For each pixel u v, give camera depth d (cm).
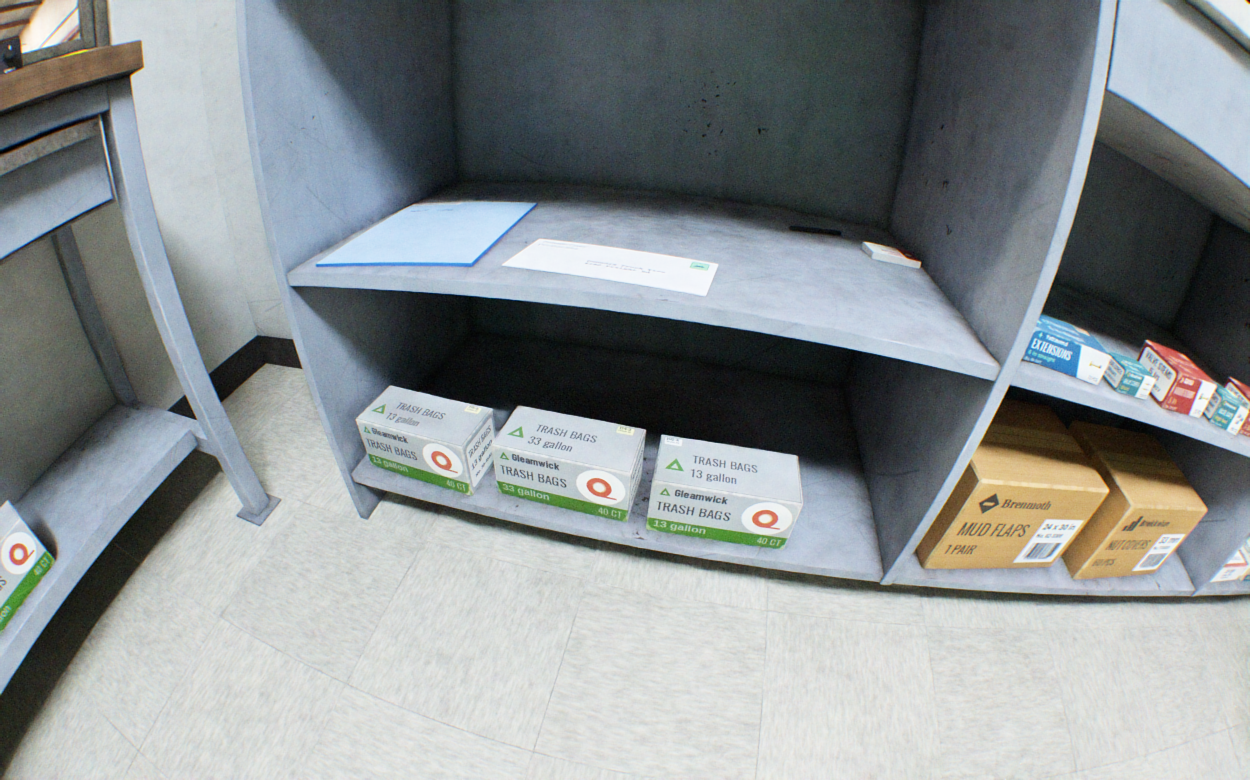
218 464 96.9
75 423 68.2
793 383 109.1
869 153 78.2
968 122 50.1
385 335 86.2
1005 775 48.5
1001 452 61.1
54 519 51.3
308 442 105.1
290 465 98.7
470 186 94.4
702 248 64.7
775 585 81.2
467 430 76.1
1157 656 56.1
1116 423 92.2
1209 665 49.0
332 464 100.0
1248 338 45.9
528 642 71.9
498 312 118.2
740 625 75.2
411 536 86.7
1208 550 53.5
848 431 96.1
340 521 87.8
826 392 106.9
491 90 85.8
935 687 63.2
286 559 79.2
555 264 57.4
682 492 69.3
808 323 48.5
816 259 65.2
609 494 73.6
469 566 82.5
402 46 66.4
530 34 77.4
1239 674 43.4
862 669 67.5
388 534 86.5
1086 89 25.1
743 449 75.0
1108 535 56.1
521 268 56.7
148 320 86.1
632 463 71.8
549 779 55.1
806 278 58.7
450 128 90.1
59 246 54.0
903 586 79.8
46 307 56.4
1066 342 43.3
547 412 80.4
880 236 80.9
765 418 98.5
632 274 55.5
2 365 47.3
